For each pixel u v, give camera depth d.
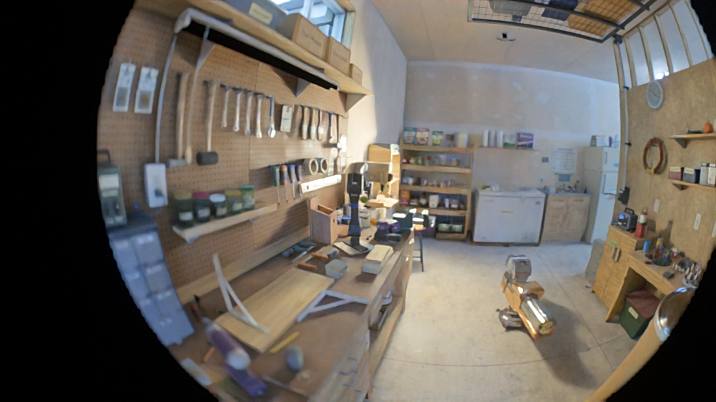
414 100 4.787
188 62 0.612
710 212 0.642
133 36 0.269
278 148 1.290
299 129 1.492
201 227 0.634
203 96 0.730
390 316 1.750
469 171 4.194
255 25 0.728
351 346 0.756
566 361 1.116
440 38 3.580
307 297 0.879
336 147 1.921
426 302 2.296
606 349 1.035
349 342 0.678
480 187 4.361
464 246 3.938
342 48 1.535
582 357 1.085
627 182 2.271
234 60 0.871
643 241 1.476
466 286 2.634
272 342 0.556
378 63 3.054
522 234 3.832
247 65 0.964
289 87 1.338
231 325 0.541
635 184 2.088
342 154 2.170
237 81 0.918
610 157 3.454
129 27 0.213
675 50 1.705
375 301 1.003
